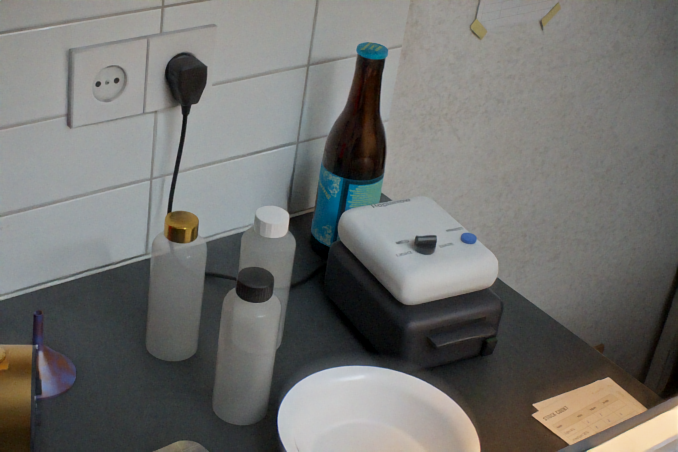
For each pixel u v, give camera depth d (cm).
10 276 122.8
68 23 111.8
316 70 133.3
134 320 121.7
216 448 106.4
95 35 114.2
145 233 130.6
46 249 123.8
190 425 108.7
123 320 121.6
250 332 121.7
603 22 160.8
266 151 135.1
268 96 131.0
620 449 52.6
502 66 153.1
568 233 182.2
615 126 175.0
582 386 118.6
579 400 116.4
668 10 168.1
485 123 157.0
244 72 127.3
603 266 193.2
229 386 114.0
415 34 140.9
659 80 175.6
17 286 124.0
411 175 153.5
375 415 110.8
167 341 119.2
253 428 109.1
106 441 106.0
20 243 121.4
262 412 111.1
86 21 112.8
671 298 212.6
